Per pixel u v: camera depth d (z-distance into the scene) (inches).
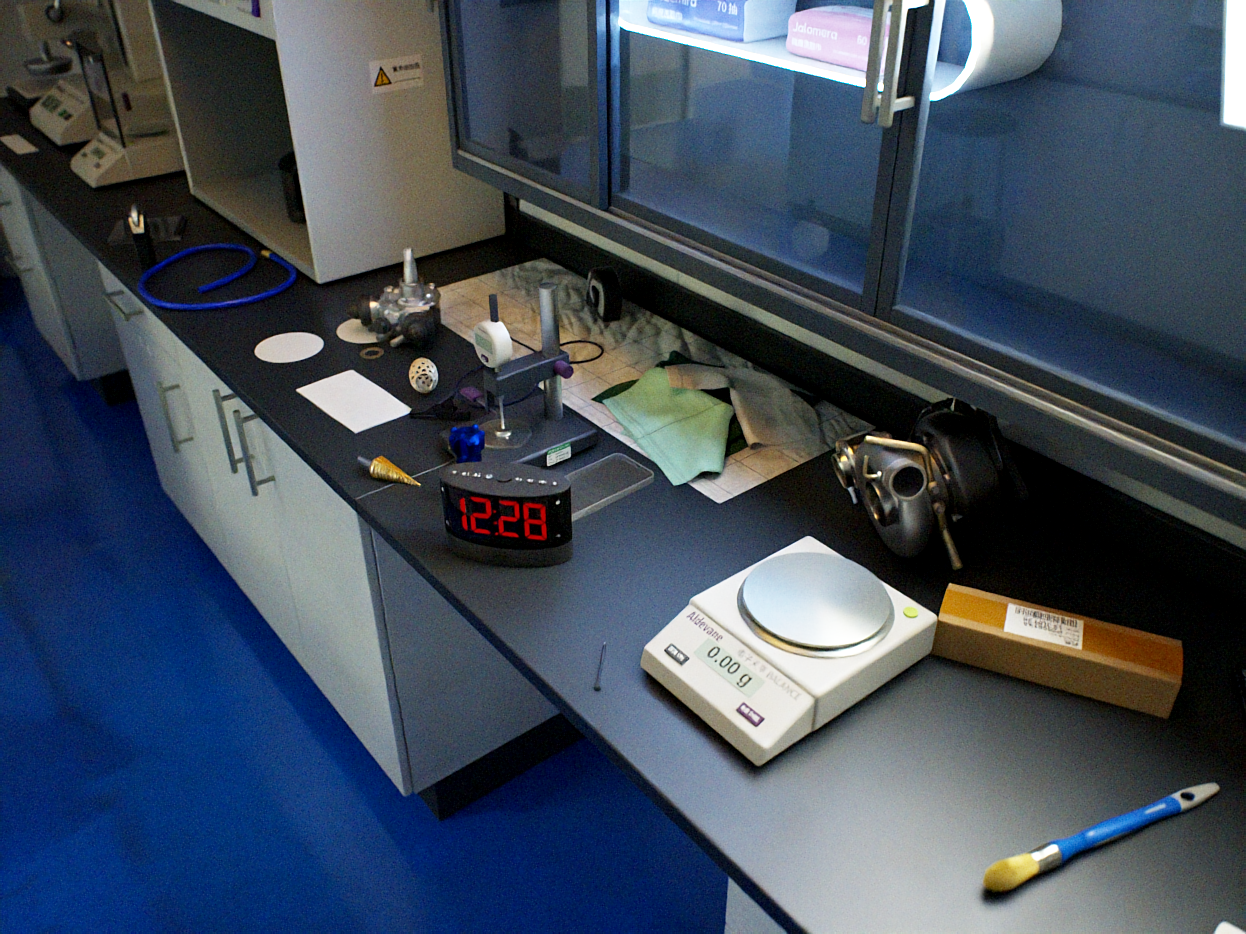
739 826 38.66
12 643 96.52
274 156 99.85
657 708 43.58
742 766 41.00
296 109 72.88
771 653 42.74
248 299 77.14
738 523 54.38
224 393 76.97
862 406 63.53
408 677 71.12
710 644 43.96
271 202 92.41
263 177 98.24
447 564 51.62
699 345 71.39
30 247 123.10
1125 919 35.46
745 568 51.28
